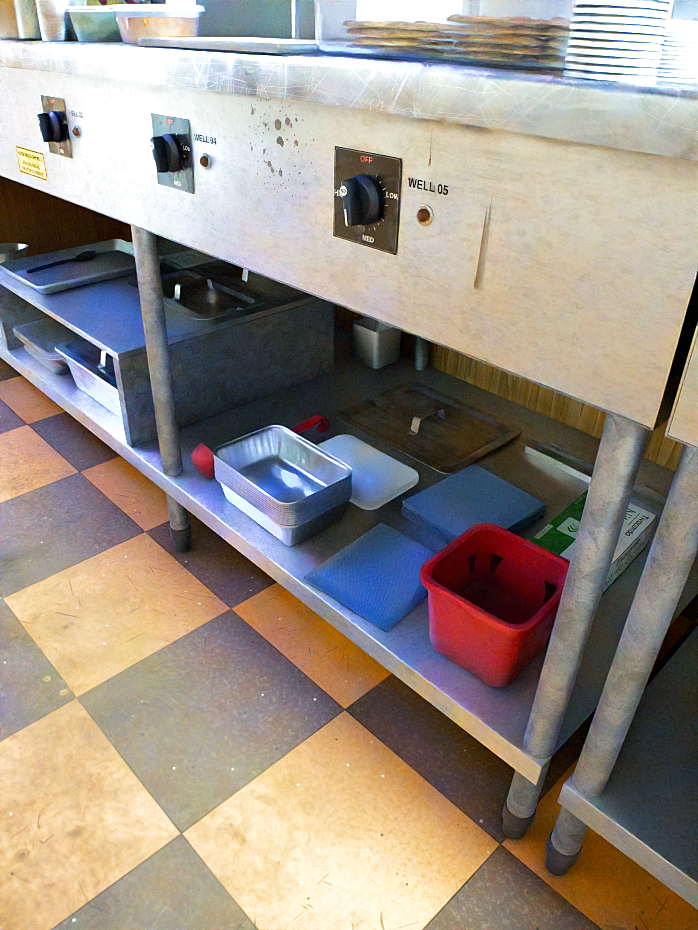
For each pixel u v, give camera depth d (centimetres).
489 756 104.7
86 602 129.7
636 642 66.0
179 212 96.1
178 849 91.3
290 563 112.0
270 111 75.9
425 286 69.0
